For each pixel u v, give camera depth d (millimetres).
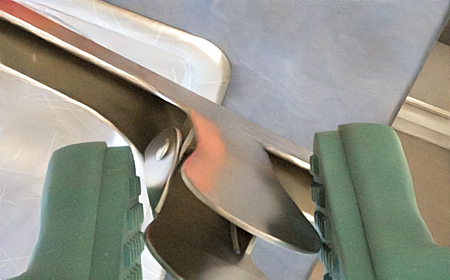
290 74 596
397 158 163
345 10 551
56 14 620
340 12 553
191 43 595
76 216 154
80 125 986
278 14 566
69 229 151
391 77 576
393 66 569
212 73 607
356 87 589
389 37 556
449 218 1743
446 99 1832
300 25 567
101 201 158
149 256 763
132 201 168
